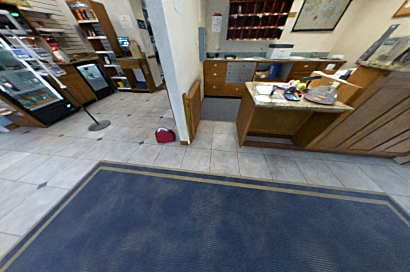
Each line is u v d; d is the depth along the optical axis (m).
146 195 1.116
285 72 2.453
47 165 1.399
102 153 1.540
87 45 2.872
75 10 2.231
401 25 1.439
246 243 0.846
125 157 1.483
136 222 0.951
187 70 1.260
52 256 0.804
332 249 0.818
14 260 0.791
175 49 0.884
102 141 1.725
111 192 1.141
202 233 0.892
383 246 0.827
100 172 1.317
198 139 1.739
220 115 2.286
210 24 2.295
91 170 1.338
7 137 1.819
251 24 2.064
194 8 1.335
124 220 0.962
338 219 0.953
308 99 1.064
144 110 2.481
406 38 1.363
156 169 1.340
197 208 1.025
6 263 0.781
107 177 1.268
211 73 2.482
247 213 0.992
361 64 0.918
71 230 0.914
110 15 2.393
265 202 1.058
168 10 0.723
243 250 0.818
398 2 1.480
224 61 2.267
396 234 0.877
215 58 2.434
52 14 2.289
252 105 1.178
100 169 1.348
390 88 0.849
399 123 1.040
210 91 2.790
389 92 0.869
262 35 2.257
